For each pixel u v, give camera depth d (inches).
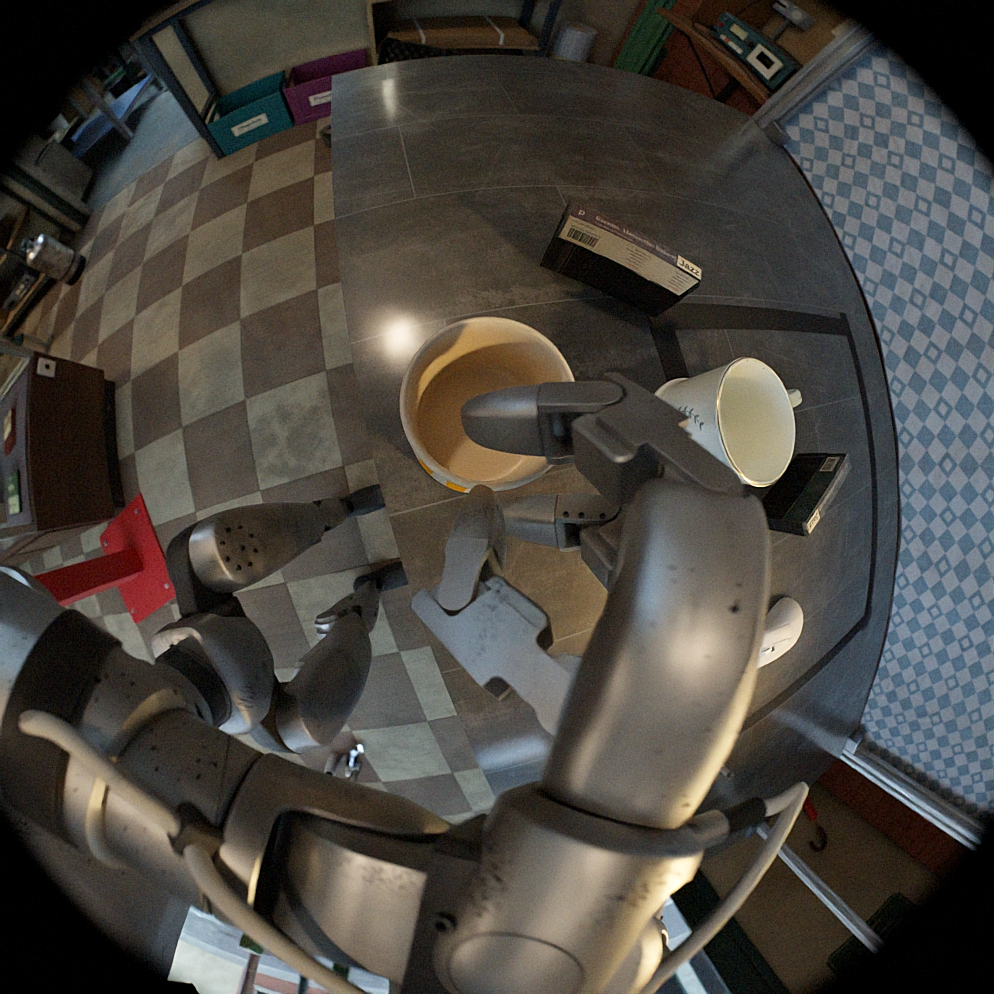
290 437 36.87
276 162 32.16
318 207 34.58
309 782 2.34
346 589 38.88
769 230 11.07
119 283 28.92
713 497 2.67
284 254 34.63
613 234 7.25
